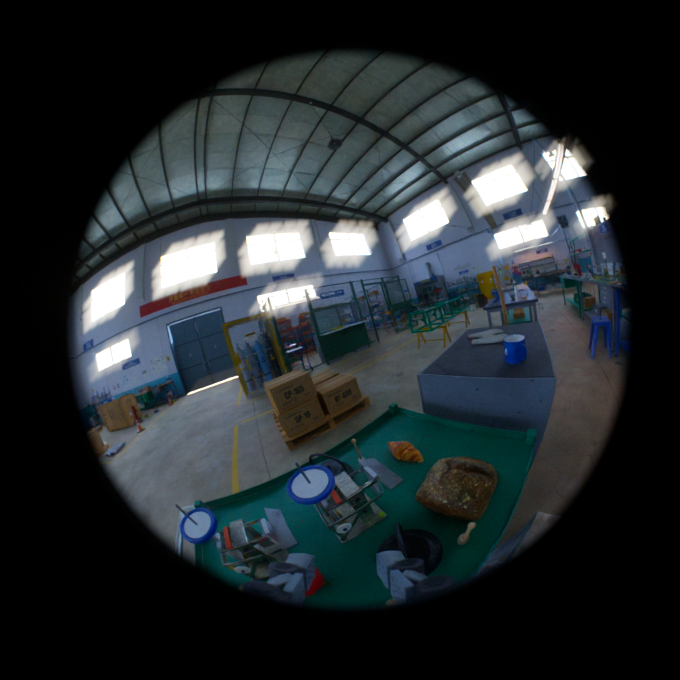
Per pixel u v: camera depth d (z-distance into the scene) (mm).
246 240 7932
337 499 213
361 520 230
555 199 2676
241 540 102
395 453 403
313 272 10167
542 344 418
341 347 5428
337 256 11247
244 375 4206
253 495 321
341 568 109
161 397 4751
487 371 475
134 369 3939
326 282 10610
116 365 3132
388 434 535
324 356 5076
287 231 9386
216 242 6942
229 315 7358
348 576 88
